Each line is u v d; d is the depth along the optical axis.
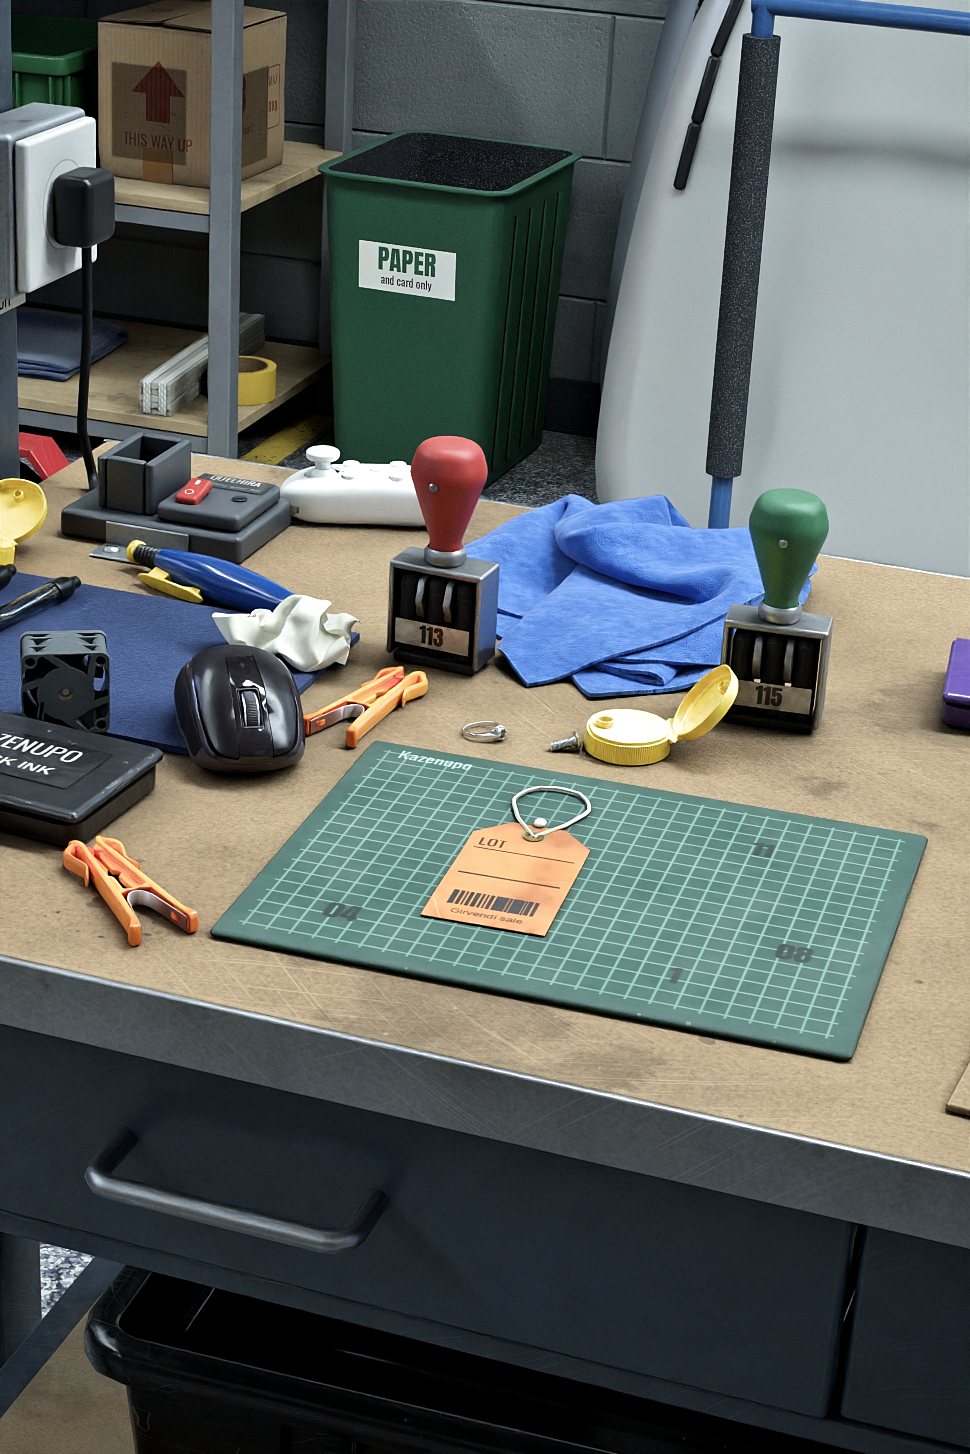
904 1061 0.985
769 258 3.363
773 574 1.228
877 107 3.263
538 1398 1.603
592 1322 1.020
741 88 3.183
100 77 3.766
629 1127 0.955
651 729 1.225
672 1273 0.999
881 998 1.028
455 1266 1.032
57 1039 1.056
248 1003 1.001
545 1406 1.601
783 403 3.412
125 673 1.274
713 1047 0.987
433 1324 1.049
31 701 1.215
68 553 1.433
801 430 3.414
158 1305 1.366
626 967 1.032
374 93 4.068
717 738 1.249
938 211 3.271
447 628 1.295
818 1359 0.991
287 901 1.069
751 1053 0.985
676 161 3.376
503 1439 1.249
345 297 3.810
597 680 1.299
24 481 1.435
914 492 3.389
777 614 1.237
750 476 3.462
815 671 1.249
